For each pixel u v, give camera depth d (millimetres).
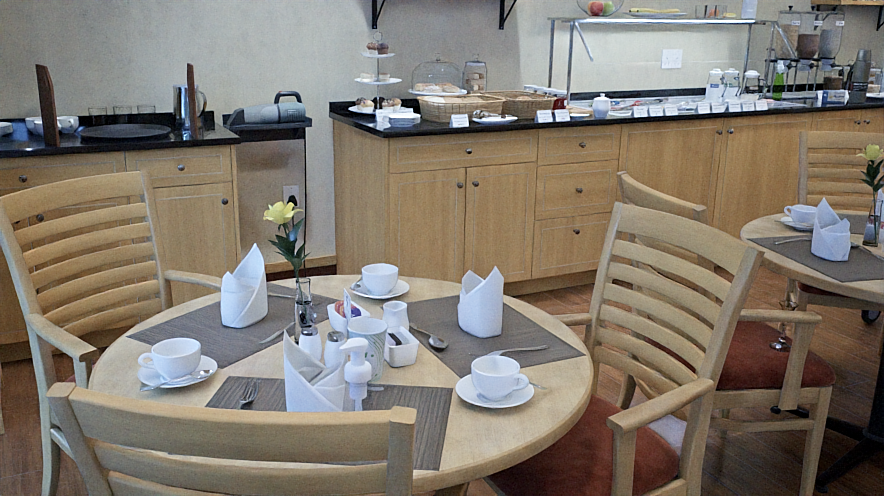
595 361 2194
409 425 1020
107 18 3605
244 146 4025
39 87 3216
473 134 3824
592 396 2138
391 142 3644
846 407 3141
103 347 3538
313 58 4070
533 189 4058
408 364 1719
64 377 3254
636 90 5011
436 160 3767
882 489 2609
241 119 3881
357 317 1841
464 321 1894
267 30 3933
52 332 2005
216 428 1017
